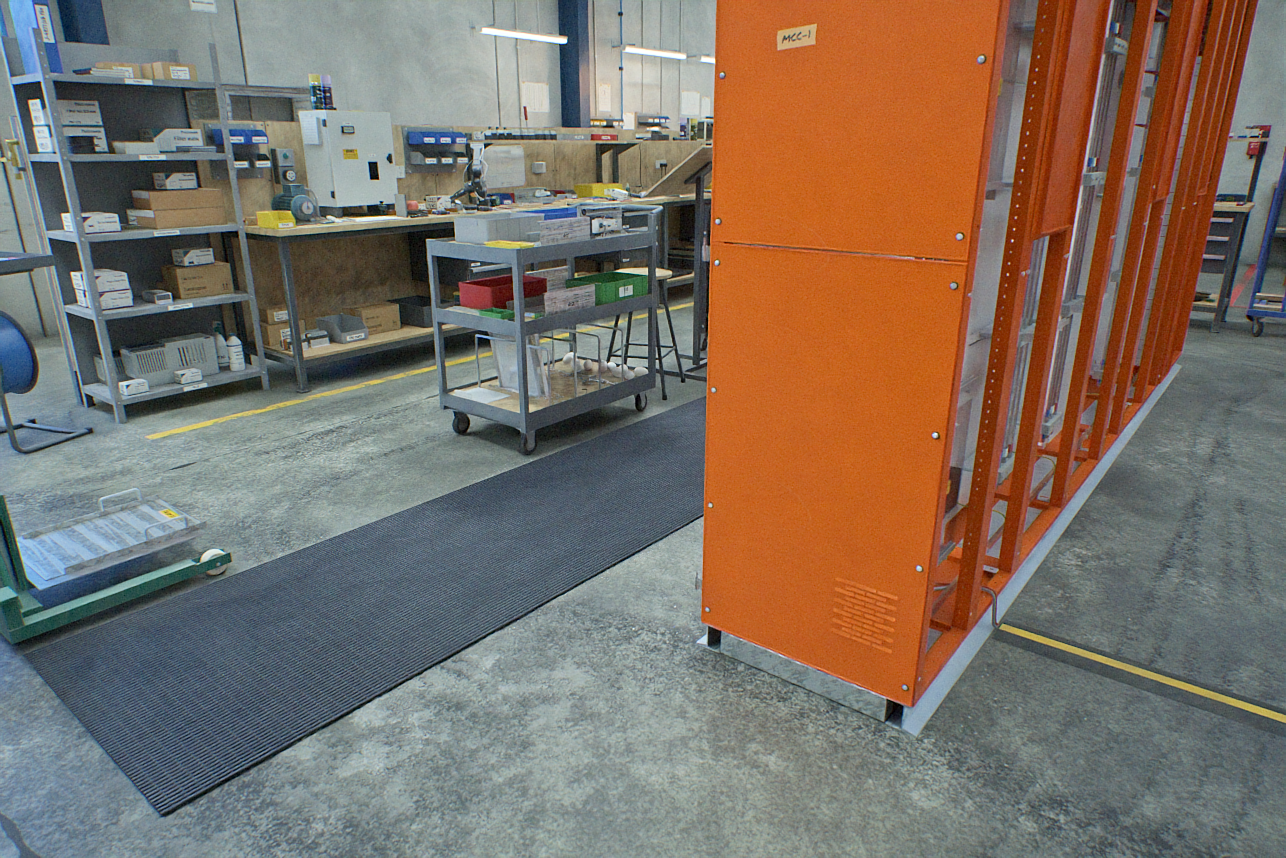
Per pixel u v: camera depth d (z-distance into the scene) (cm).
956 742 193.1
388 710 204.6
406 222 494.4
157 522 274.7
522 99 908.0
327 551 282.7
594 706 205.8
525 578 264.8
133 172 437.8
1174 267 421.3
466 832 168.2
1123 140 253.0
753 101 178.2
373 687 211.6
